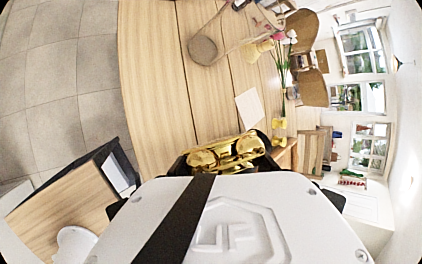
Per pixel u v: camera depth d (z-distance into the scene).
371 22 1.481
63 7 0.415
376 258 0.874
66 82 0.579
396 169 1.397
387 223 0.975
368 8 0.963
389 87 1.610
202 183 0.063
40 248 0.110
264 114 0.503
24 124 0.400
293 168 0.653
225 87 0.389
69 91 0.601
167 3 0.264
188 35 0.310
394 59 0.888
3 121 0.271
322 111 3.808
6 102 0.278
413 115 0.828
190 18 0.307
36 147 0.468
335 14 1.537
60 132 0.584
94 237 0.207
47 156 0.522
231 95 0.403
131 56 0.241
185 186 0.064
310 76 1.416
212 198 0.054
